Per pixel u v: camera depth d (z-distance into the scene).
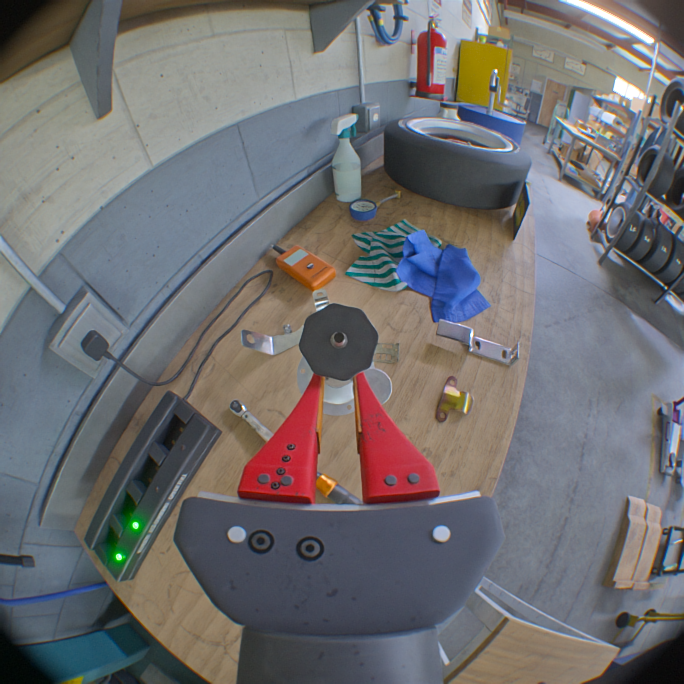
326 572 0.054
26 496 0.184
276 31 0.290
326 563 0.056
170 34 0.156
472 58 1.209
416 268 0.550
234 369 0.462
